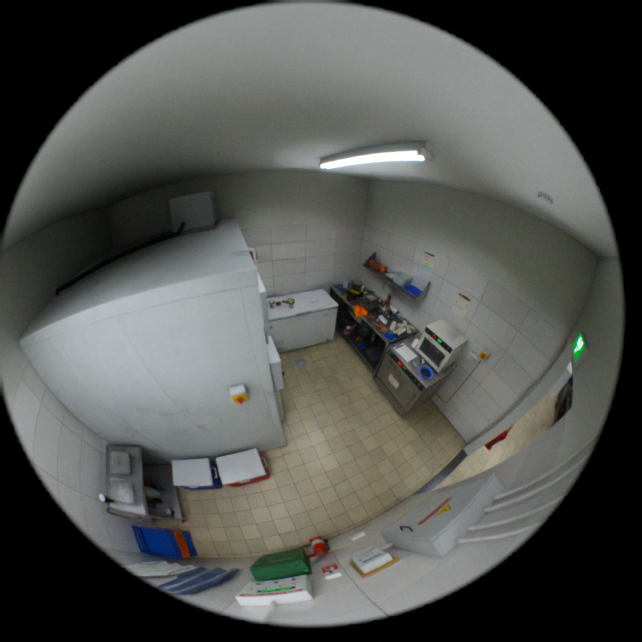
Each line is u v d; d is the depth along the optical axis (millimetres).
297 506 1428
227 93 281
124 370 752
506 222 1113
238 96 317
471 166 653
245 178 2261
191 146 713
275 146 1044
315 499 1509
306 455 1997
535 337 1011
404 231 2570
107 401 779
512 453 1310
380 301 3328
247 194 2414
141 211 1846
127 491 619
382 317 2868
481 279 1613
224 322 873
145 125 276
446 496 563
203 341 881
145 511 564
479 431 1641
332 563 471
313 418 2452
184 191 2007
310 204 2848
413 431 2179
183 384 975
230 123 537
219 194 2254
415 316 2757
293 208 2793
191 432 1281
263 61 153
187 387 999
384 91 269
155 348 783
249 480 1450
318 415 2494
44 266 486
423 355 2174
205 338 877
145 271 830
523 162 243
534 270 946
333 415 2492
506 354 1380
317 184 2684
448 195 1679
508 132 154
